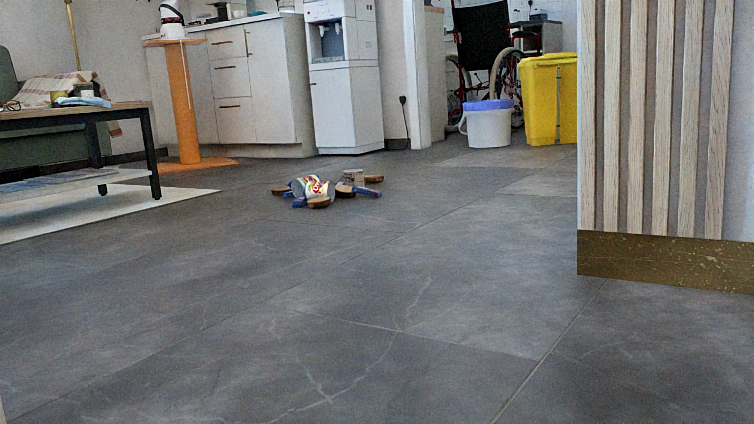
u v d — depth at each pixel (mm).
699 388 797
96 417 839
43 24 3740
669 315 1032
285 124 3693
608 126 1154
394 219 1904
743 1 1006
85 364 1013
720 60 1028
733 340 924
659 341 939
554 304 1118
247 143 3917
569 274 1275
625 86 1138
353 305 1190
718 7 1013
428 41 3958
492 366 900
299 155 3771
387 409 803
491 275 1306
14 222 2306
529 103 3412
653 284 1181
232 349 1028
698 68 1049
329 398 843
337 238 1721
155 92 4334
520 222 1746
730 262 1100
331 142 3686
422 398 824
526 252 1452
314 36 3647
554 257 1397
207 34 3905
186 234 1914
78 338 1128
